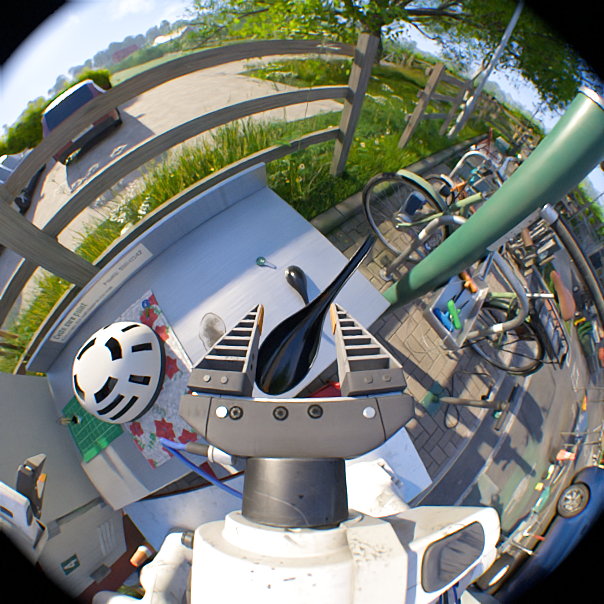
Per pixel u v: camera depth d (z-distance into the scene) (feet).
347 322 0.478
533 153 0.456
